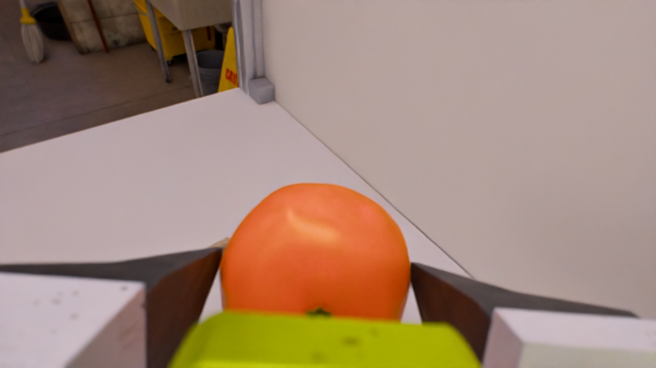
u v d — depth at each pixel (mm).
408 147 495
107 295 66
